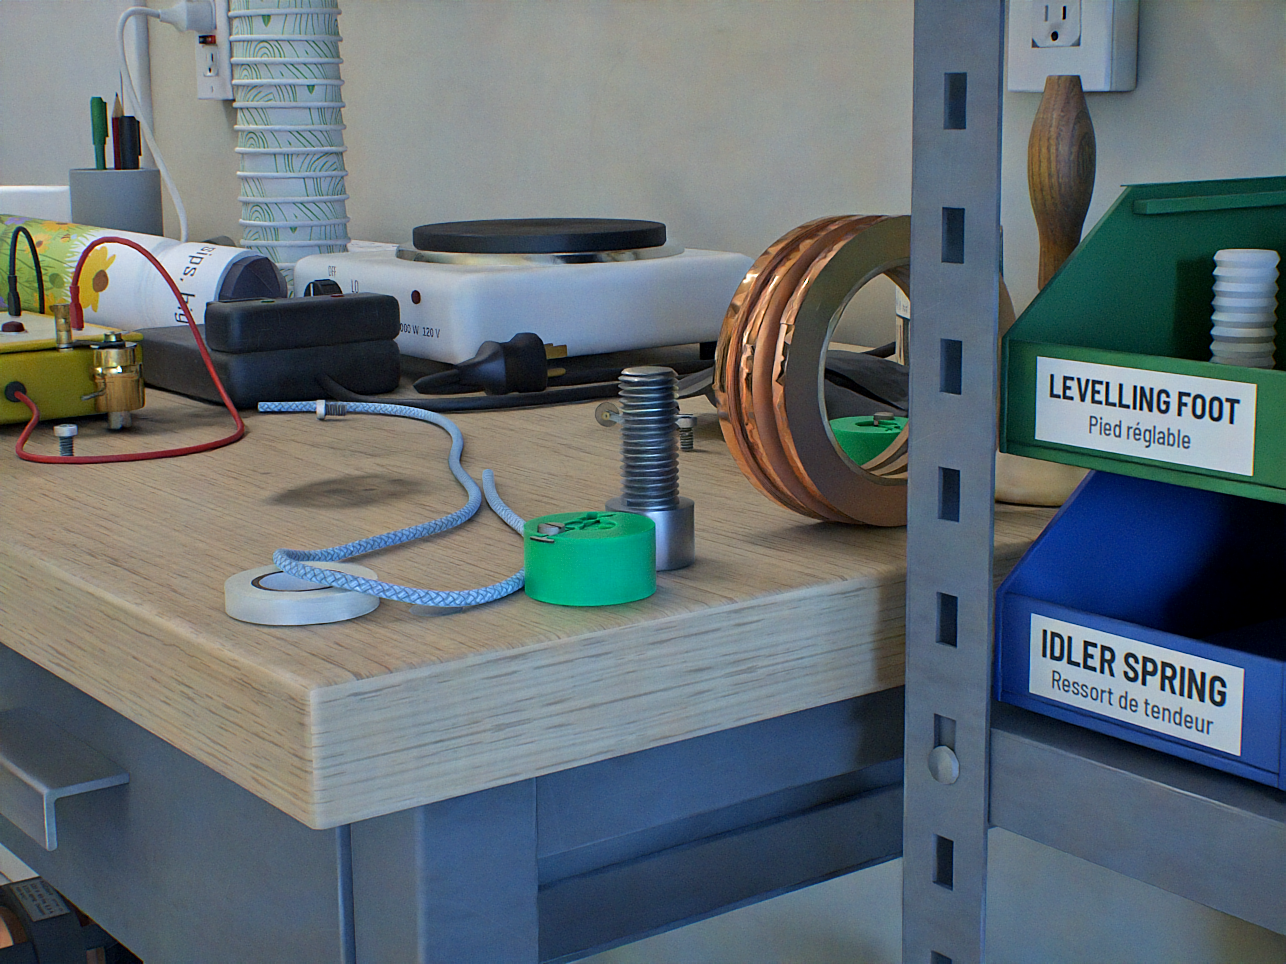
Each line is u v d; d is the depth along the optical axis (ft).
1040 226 2.554
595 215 4.861
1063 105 2.509
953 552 1.959
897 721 2.378
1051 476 2.507
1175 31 3.436
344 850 2.110
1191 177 3.446
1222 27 3.359
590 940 2.433
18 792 2.569
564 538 2.039
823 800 2.656
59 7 7.433
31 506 2.585
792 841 2.610
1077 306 1.987
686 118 4.535
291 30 4.614
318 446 2.998
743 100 4.369
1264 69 3.304
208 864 2.386
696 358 3.923
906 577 2.204
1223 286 1.950
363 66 5.673
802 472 2.310
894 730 2.378
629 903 2.461
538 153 5.025
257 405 3.371
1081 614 1.902
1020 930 3.995
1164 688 1.830
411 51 5.455
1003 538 2.331
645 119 4.657
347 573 2.084
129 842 2.586
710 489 2.638
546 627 1.970
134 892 2.593
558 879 2.411
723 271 3.806
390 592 2.004
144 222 5.598
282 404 3.311
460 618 2.008
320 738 1.795
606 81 4.760
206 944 2.421
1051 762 1.901
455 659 1.874
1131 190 2.011
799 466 2.305
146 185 5.591
